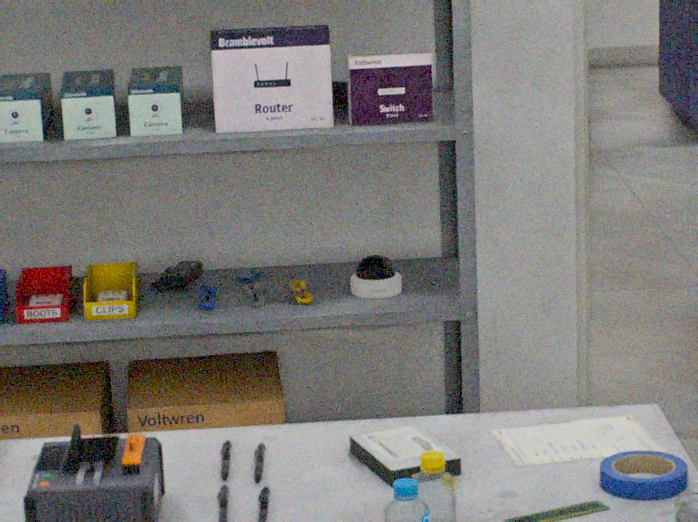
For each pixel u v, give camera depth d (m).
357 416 4.705
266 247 4.585
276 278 4.496
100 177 4.521
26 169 4.507
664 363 5.444
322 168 4.543
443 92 4.473
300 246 4.589
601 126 8.302
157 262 4.581
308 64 4.133
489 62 4.500
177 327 4.211
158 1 4.424
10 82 4.244
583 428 2.850
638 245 6.568
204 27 4.444
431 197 4.575
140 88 4.137
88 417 4.283
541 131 4.548
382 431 2.798
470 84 4.105
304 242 4.587
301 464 2.763
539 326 4.671
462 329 4.244
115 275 4.394
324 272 4.526
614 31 9.493
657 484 2.589
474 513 2.578
